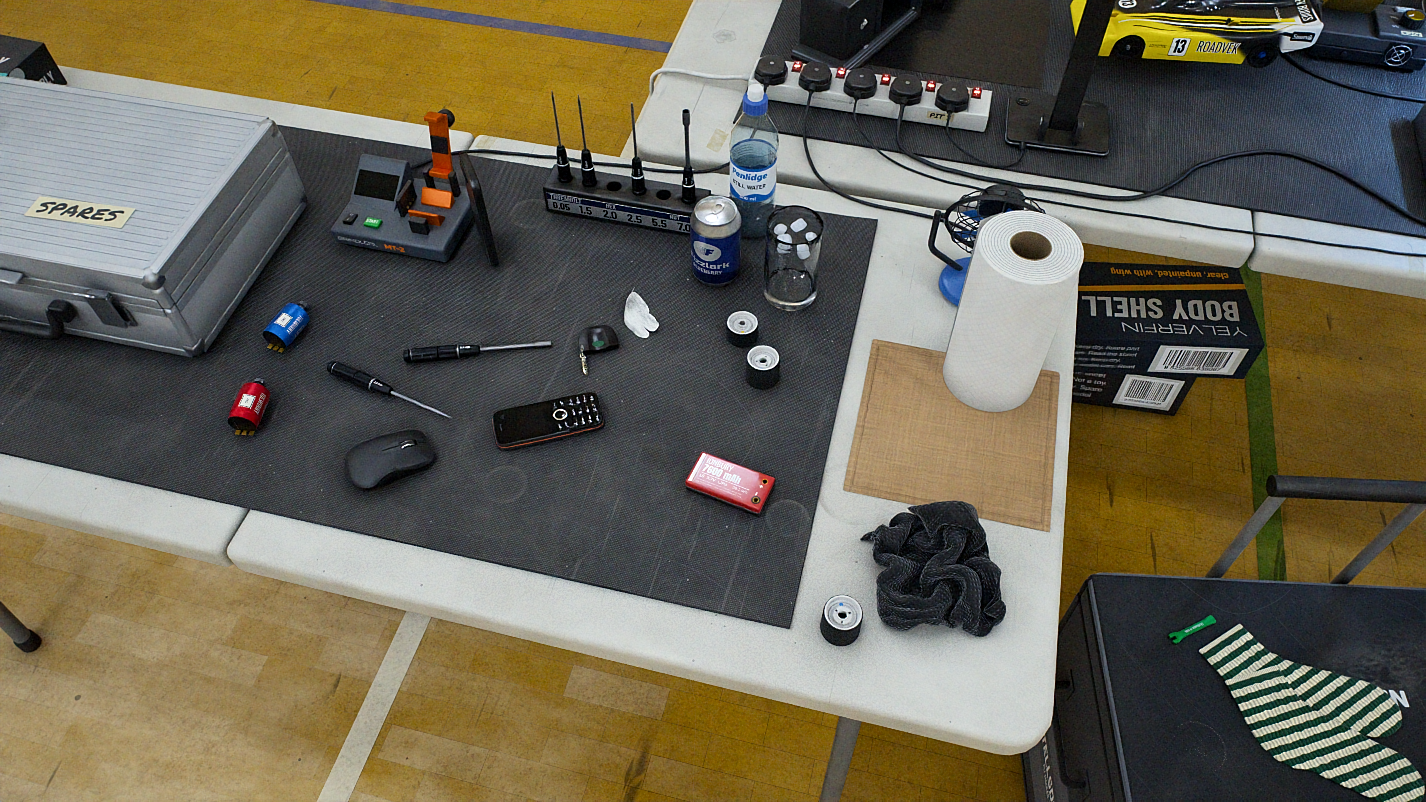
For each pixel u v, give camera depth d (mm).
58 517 1203
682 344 1336
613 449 1238
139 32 3052
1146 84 1656
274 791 1731
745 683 1076
